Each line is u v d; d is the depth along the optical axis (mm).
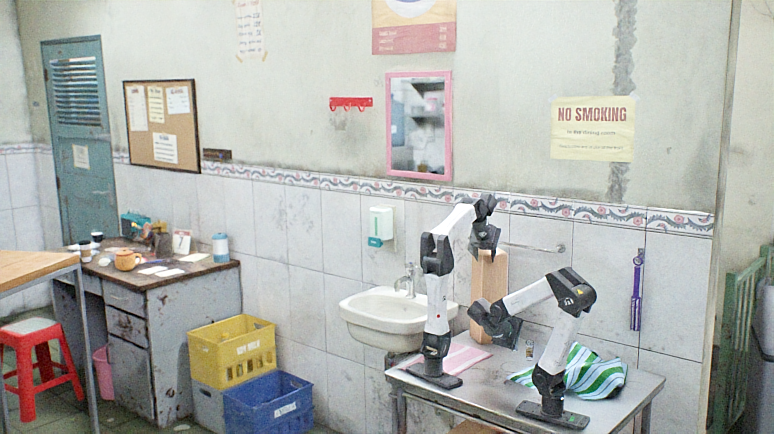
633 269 2244
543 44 2322
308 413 3360
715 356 3750
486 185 2563
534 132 2397
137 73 4022
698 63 2012
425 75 2642
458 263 2708
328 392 3358
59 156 4881
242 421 3174
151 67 3915
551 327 2482
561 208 2374
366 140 2922
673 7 2032
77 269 2903
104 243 4092
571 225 2363
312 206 3214
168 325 3373
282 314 3495
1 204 5022
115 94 4226
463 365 2295
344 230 3100
